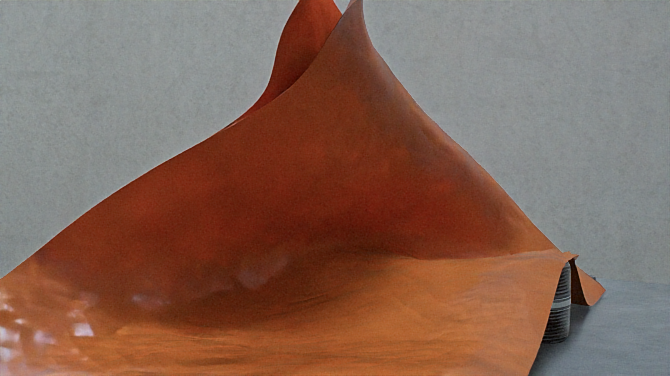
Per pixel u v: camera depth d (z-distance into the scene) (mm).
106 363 825
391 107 897
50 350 846
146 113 1360
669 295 1058
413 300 863
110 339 861
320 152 884
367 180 921
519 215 1033
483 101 1196
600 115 1149
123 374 804
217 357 818
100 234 877
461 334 813
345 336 838
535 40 1169
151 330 875
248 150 864
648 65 1127
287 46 827
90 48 1384
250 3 1294
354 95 867
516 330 810
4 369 827
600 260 1161
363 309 870
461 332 816
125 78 1367
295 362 788
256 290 930
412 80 1225
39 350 844
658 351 871
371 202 946
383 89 885
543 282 854
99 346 852
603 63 1144
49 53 1408
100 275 887
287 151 874
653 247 1139
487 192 1002
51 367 826
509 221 1024
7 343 844
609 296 1051
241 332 875
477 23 1191
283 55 831
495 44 1186
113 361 827
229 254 927
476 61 1195
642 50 1128
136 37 1357
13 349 841
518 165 1186
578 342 893
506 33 1180
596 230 1160
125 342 857
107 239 880
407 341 816
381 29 1234
